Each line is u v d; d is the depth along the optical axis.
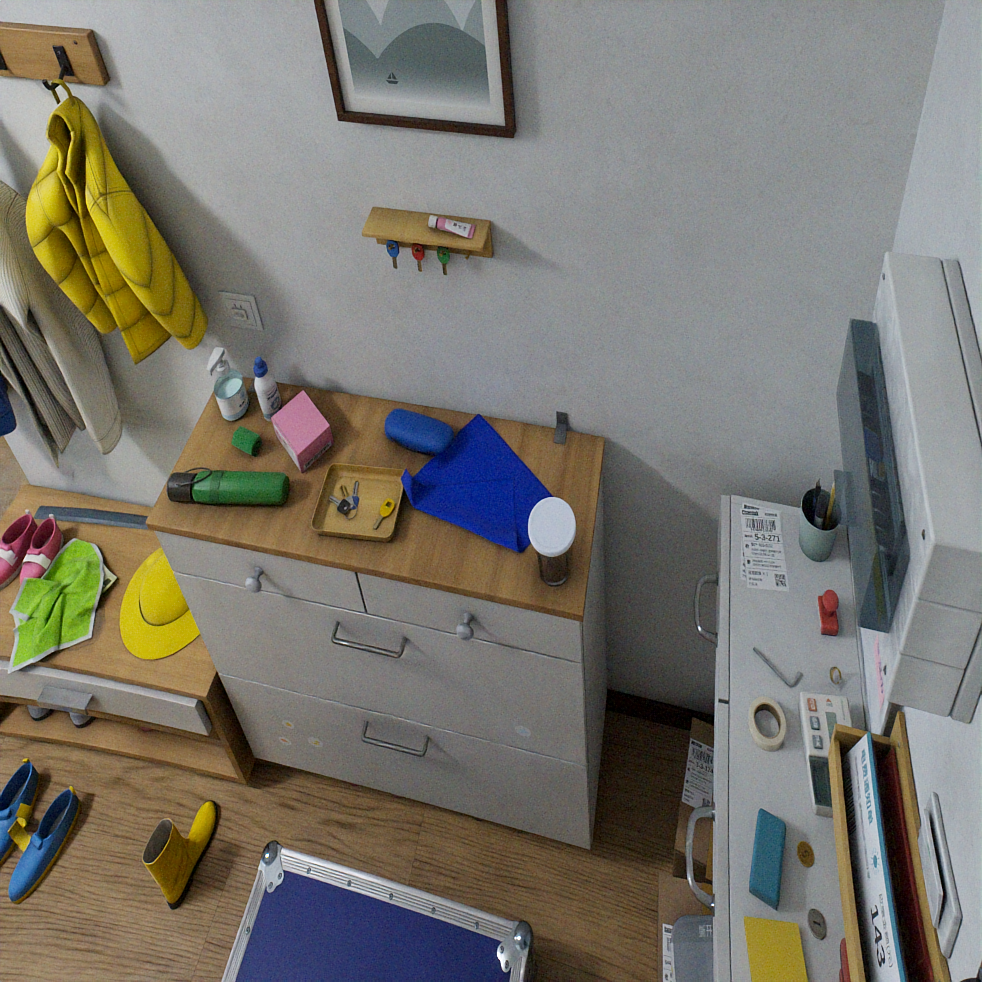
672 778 2.187
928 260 1.026
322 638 1.779
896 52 1.197
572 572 1.555
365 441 1.774
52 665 2.050
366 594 1.647
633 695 2.251
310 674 1.876
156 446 2.166
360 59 1.394
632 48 1.286
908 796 1.112
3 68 1.578
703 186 1.386
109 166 1.577
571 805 1.907
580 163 1.419
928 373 0.917
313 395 1.864
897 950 1.046
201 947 2.051
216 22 1.441
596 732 1.978
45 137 1.679
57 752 2.348
